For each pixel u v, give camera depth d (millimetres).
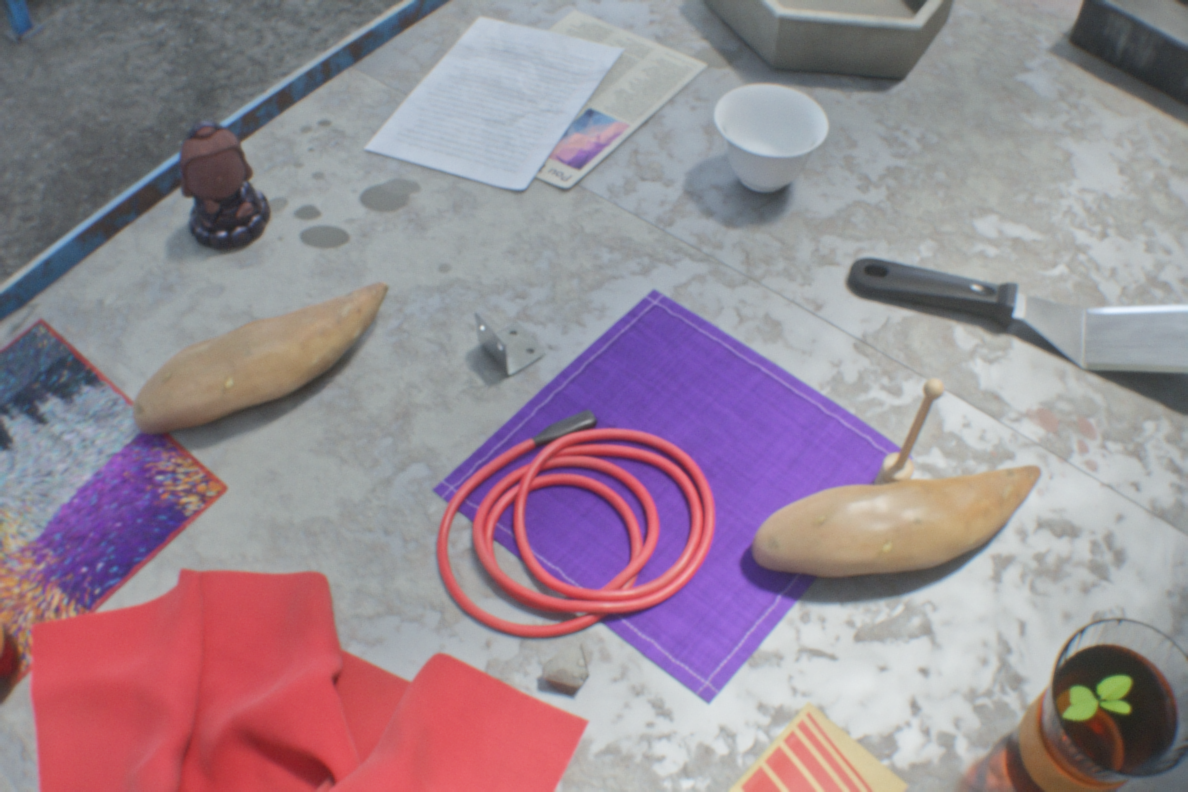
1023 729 556
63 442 710
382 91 935
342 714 577
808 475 702
